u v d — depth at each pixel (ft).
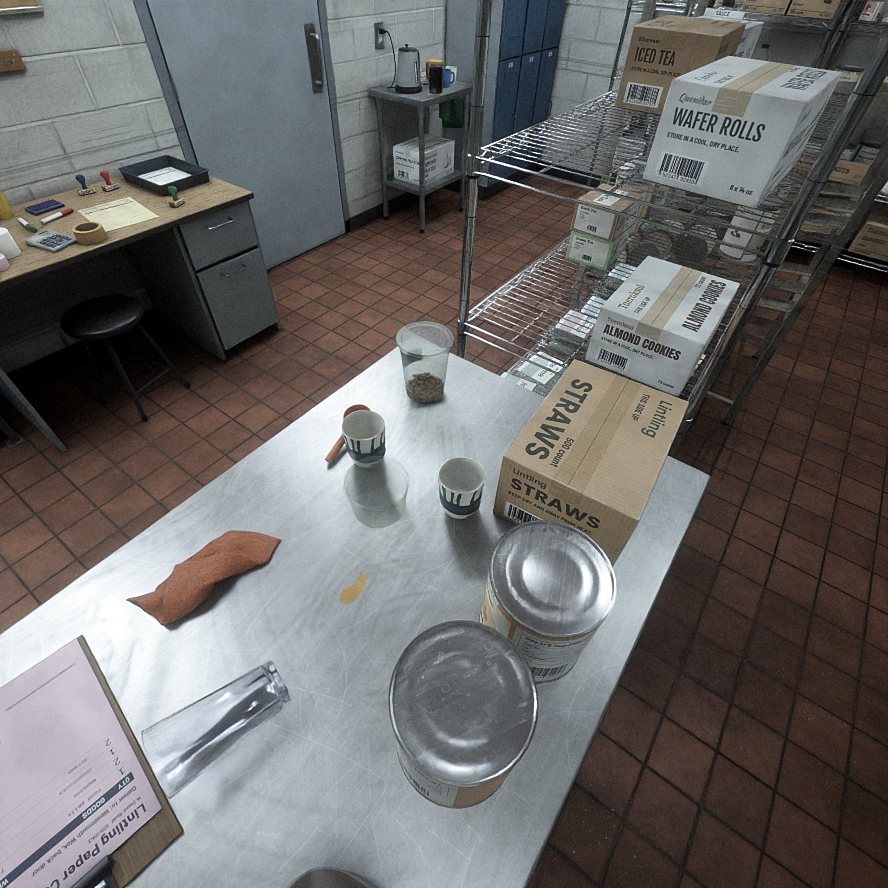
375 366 3.777
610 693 2.213
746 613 5.565
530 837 1.854
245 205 7.285
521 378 5.310
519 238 12.052
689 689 4.987
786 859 4.091
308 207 10.661
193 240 6.886
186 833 1.832
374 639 2.346
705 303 3.443
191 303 7.715
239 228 7.375
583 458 2.489
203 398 7.747
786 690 5.009
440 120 12.832
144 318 8.842
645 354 3.382
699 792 4.392
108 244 6.003
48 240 5.872
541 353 5.496
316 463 3.090
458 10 11.126
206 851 1.798
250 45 8.209
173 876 1.749
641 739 4.666
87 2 6.374
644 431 2.637
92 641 2.300
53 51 6.324
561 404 2.766
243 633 2.347
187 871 1.759
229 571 2.505
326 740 2.052
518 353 8.813
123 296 6.920
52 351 7.889
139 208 6.706
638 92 3.908
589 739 2.085
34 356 7.715
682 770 4.503
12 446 6.936
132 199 6.902
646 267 3.785
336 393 3.550
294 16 8.579
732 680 5.060
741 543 6.203
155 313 8.965
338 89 9.958
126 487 6.512
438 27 11.352
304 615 2.416
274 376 8.169
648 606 2.503
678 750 4.612
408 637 2.357
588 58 12.826
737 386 8.358
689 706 4.878
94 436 7.121
